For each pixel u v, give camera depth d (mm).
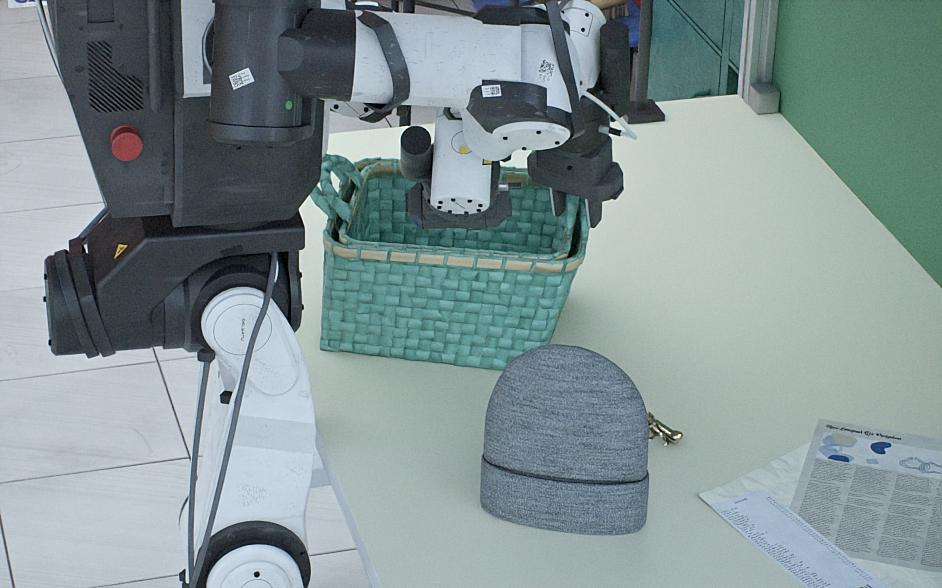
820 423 2879
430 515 2690
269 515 2807
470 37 2328
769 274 3210
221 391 2770
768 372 2984
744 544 2653
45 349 4526
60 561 3925
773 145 3568
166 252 2597
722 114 3662
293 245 2629
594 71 2758
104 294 2605
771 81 3688
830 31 3450
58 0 2398
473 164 2612
